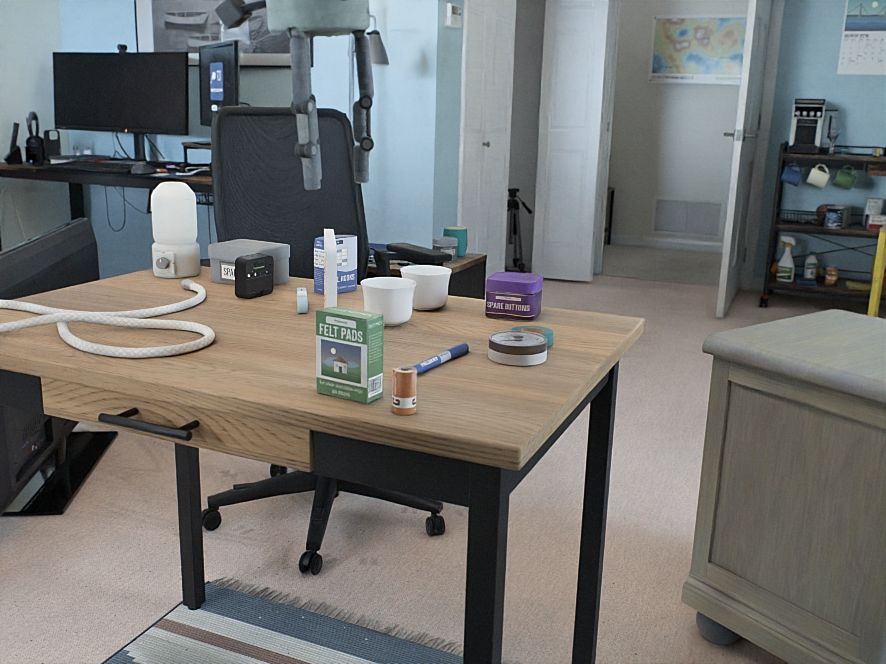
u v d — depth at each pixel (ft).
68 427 8.411
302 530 7.429
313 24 2.691
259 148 7.543
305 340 4.037
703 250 22.520
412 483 3.177
